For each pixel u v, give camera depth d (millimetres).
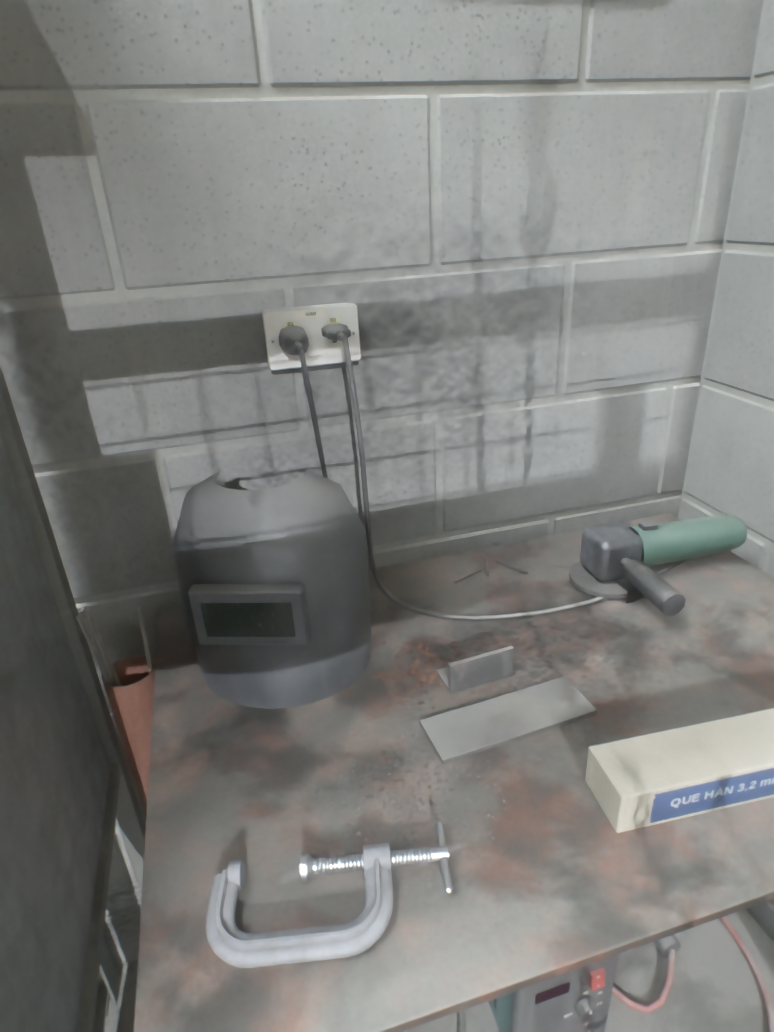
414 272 872
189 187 757
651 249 952
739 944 986
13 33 659
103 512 887
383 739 680
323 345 839
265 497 660
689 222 947
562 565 976
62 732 796
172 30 693
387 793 618
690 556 911
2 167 702
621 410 1051
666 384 1058
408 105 784
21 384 794
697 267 981
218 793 628
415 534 1040
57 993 643
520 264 907
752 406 970
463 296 901
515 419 1004
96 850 852
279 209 792
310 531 662
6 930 557
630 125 867
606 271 943
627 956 985
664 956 975
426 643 822
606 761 583
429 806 603
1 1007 525
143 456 874
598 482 1099
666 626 830
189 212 767
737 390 996
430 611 861
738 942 988
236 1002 463
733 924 1020
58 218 735
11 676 664
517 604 890
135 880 1188
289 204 793
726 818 576
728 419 1019
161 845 580
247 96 739
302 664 705
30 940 601
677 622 836
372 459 964
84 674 920
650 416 1072
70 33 671
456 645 816
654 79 852
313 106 757
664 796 558
